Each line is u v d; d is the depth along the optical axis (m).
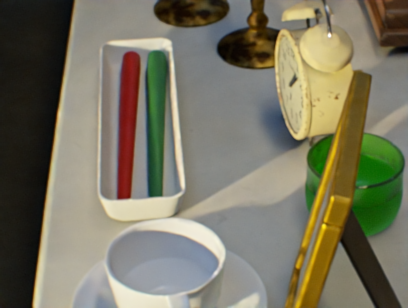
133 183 0.963
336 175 0.648
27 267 1.973
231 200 0.948
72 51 1.164
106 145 0.991
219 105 1.076
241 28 1.191
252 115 1.062
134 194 0.950
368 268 0.750
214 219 0.925
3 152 2.279
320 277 0.666
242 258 0.883
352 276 0.867
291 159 1.001
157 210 0.911
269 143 1.022
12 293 1.913
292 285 0.822
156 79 1.074
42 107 2.429
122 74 1.087
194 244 0.825
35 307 0.833
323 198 0.793
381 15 1.164
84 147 1.012
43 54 2.630
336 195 0.631
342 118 0.729
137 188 0.957
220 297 0.829
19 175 2.212
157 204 0.905
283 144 1.021
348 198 0.631
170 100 1.065
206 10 1.222
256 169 0.987
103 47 1.114
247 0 1.267
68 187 0.960
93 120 1.051
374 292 0.748
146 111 1.062
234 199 0.949
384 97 1.092
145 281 0.827
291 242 0.901
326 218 0.639
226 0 1.258
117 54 1.127
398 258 0.886
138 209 0.907
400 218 0.930
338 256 0.887
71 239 0.900
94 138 1.025
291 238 0.906
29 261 1.987
